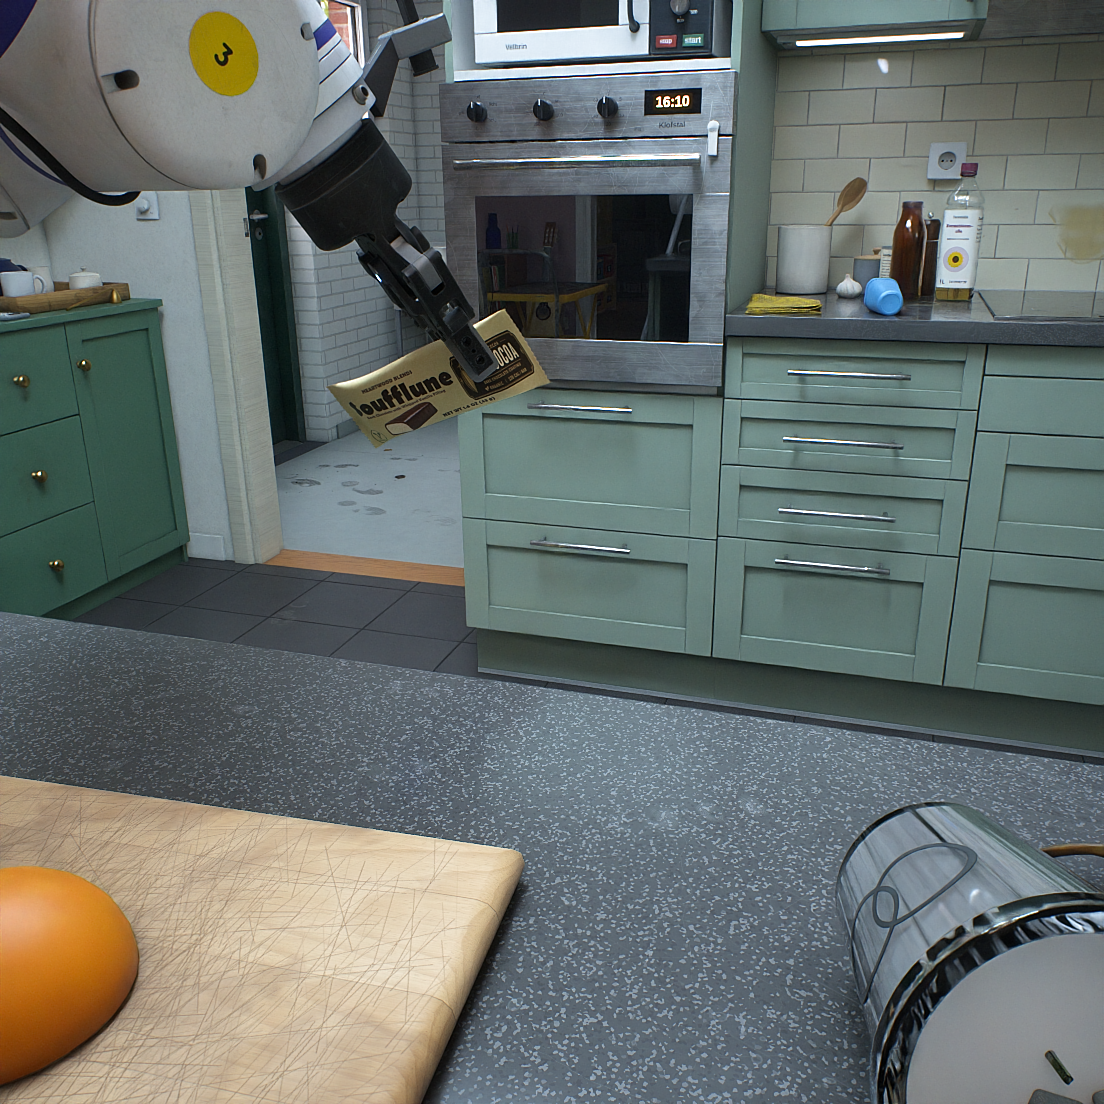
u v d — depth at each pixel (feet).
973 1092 0.817
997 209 7.744
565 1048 1.004
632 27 6.401
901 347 6.457
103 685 1.758
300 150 1.929
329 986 1.015
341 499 13.305
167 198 9.950
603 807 1.394
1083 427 6.281
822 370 6.678
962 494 6.634
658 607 7.604
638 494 7.360
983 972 0.799
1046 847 1.253
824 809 1.383
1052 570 6.615
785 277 7.889
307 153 1.933
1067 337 6.088
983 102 7.546
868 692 7.505
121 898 1.145
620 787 1.440
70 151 1.414
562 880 1.248
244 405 10.463
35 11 1.229
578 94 6.489
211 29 1.292
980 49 7.443
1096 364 6.145
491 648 8.402
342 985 1.016
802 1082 0.963
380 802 1.412
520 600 7.952
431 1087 0.963
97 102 1.262
